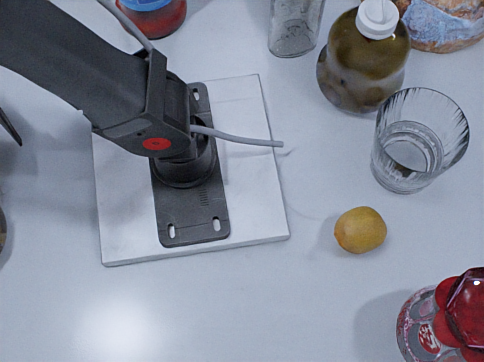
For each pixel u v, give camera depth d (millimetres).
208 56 788
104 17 808
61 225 710
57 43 468
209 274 692
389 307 680
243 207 703
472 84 778
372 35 649
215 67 783
